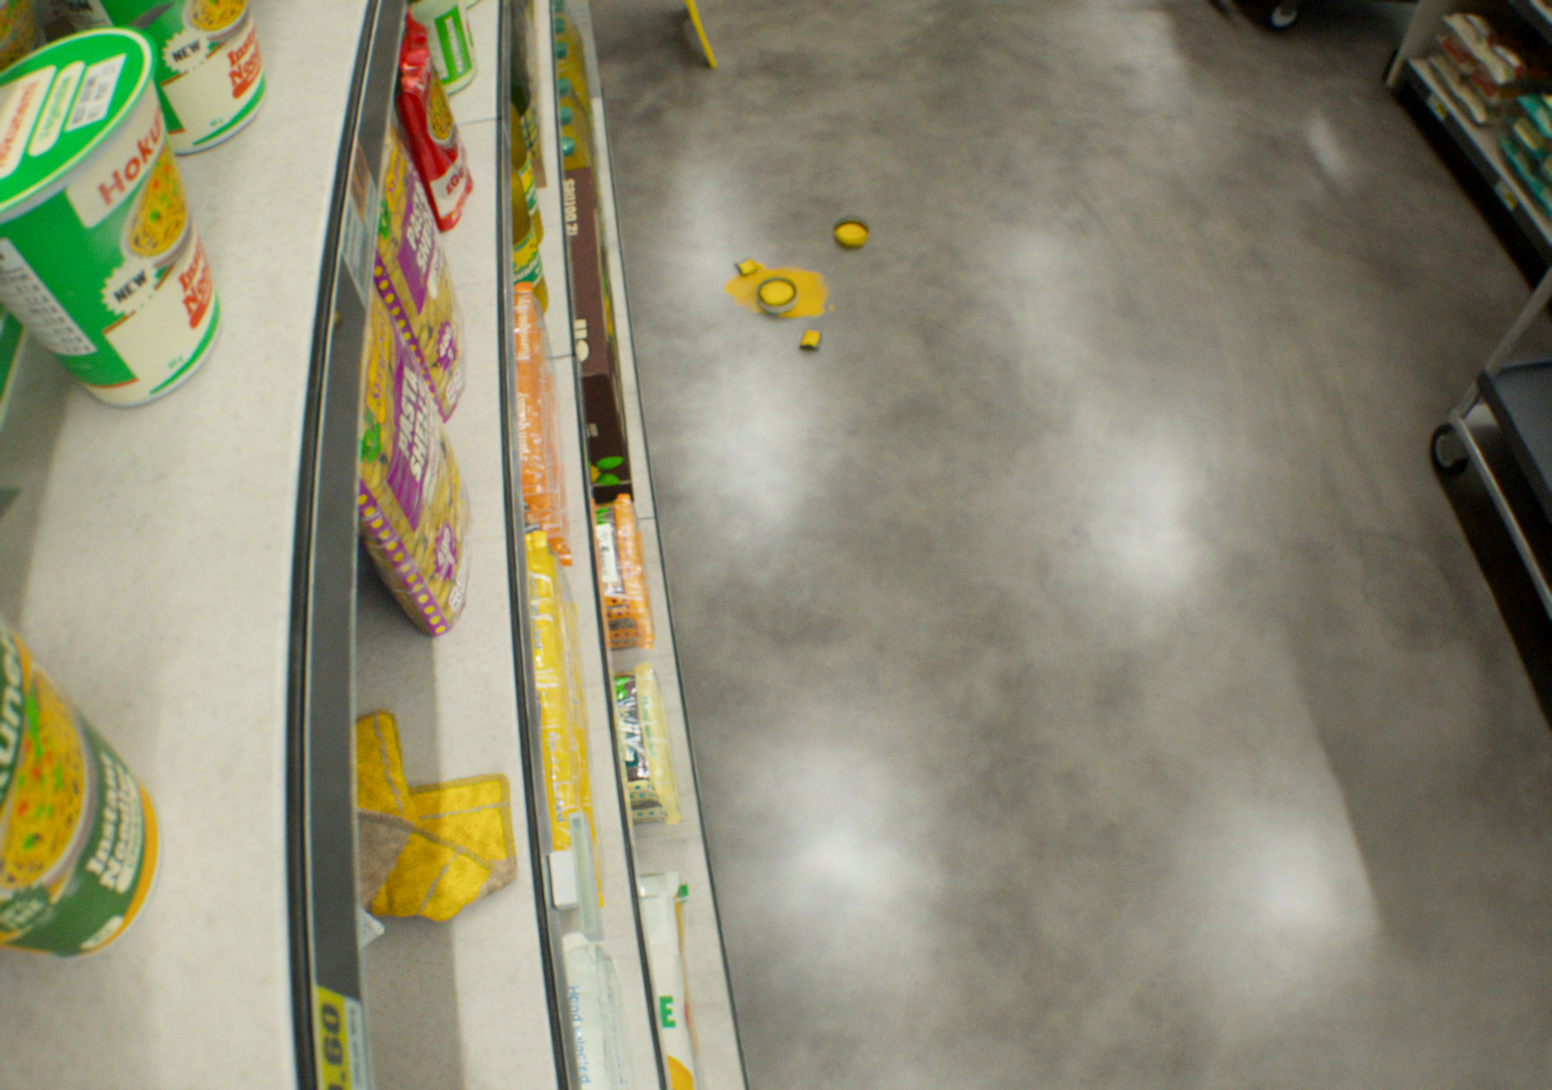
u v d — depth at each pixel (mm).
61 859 197
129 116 251
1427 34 2158
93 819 210
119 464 315
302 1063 225
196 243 313
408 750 622
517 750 623
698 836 1298
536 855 591
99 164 247
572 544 1091
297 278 354
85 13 319
